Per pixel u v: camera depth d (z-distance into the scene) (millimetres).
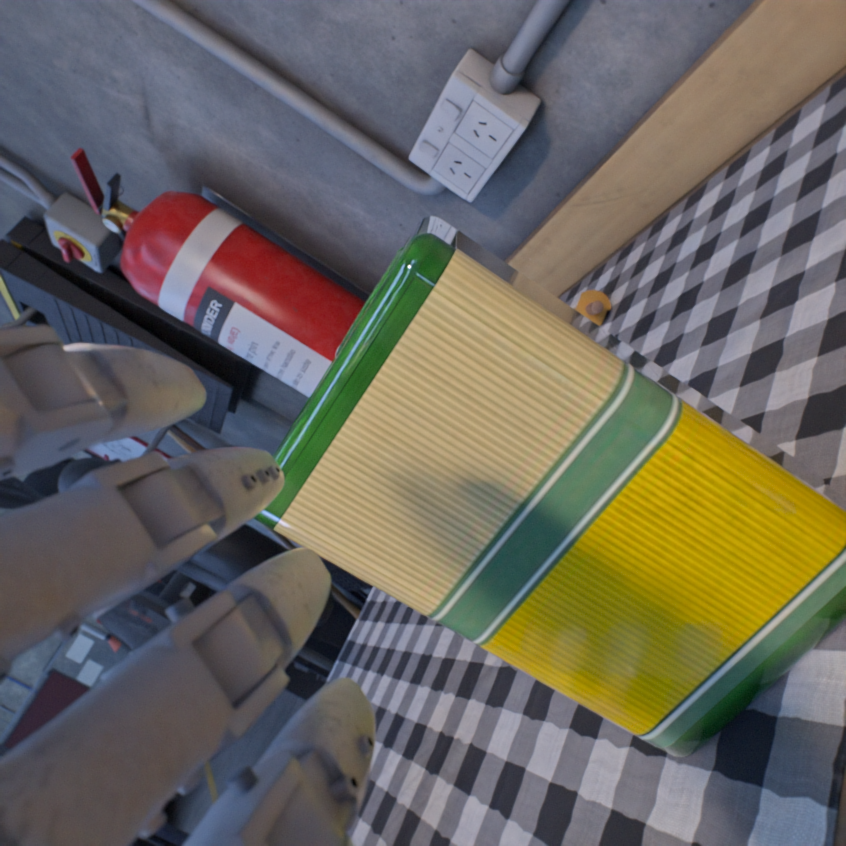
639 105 555
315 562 114
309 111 697
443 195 746
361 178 783
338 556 211
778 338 333
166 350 1305
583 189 612
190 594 2740
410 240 181
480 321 180
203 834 72
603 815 261
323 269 981
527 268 736
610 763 273
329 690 100
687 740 232
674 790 237
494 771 345
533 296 196
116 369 93
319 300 894
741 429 224
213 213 884
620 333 524
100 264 1189
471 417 191
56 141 1018
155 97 825
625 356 205
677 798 234
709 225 488
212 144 855
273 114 758
